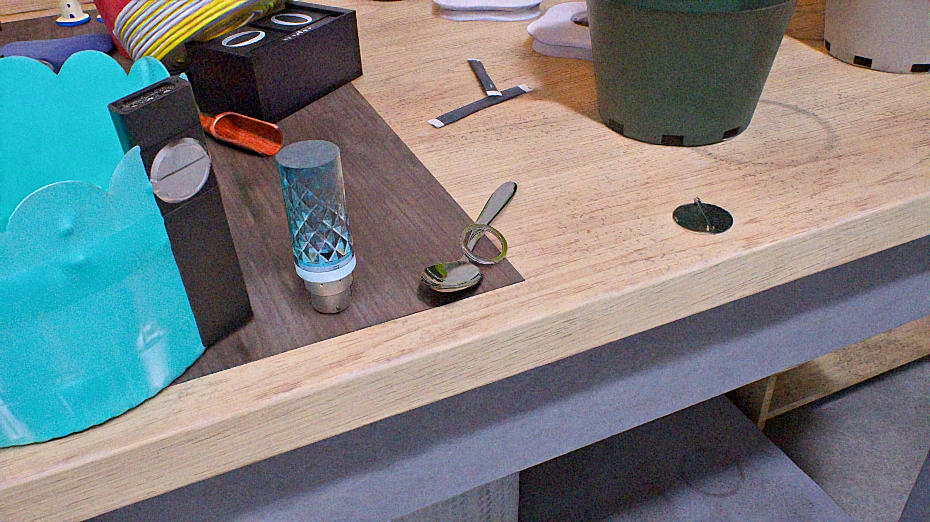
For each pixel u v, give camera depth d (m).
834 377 1.461
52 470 0.356
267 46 0.640
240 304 0.418
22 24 0.900
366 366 0.403
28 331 0.329
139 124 0.327
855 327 0.650
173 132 0.342
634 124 0.592
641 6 0.523
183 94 0.338
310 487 0.486
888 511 1.355
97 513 0.378
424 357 0.413
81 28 0.879
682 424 1.270
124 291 0.350
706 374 0.597
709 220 0.501
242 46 0.639
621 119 0.599
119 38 0.665
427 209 0.527
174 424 0.374
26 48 0.807
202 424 0.377
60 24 0.885
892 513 1.351
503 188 0.539
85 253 0.328
